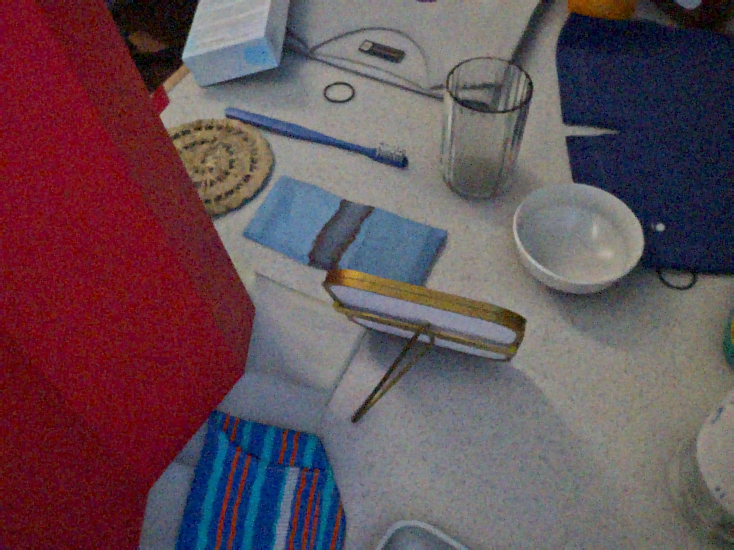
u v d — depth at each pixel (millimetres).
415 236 541
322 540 412
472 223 556
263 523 414
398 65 669
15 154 297
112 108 342
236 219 563
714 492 370
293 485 427
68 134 316
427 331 412
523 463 440
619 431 451
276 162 600
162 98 399
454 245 544
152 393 400
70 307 339
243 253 543
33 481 310
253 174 585
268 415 462
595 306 508
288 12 704
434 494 430
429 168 593
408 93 650
